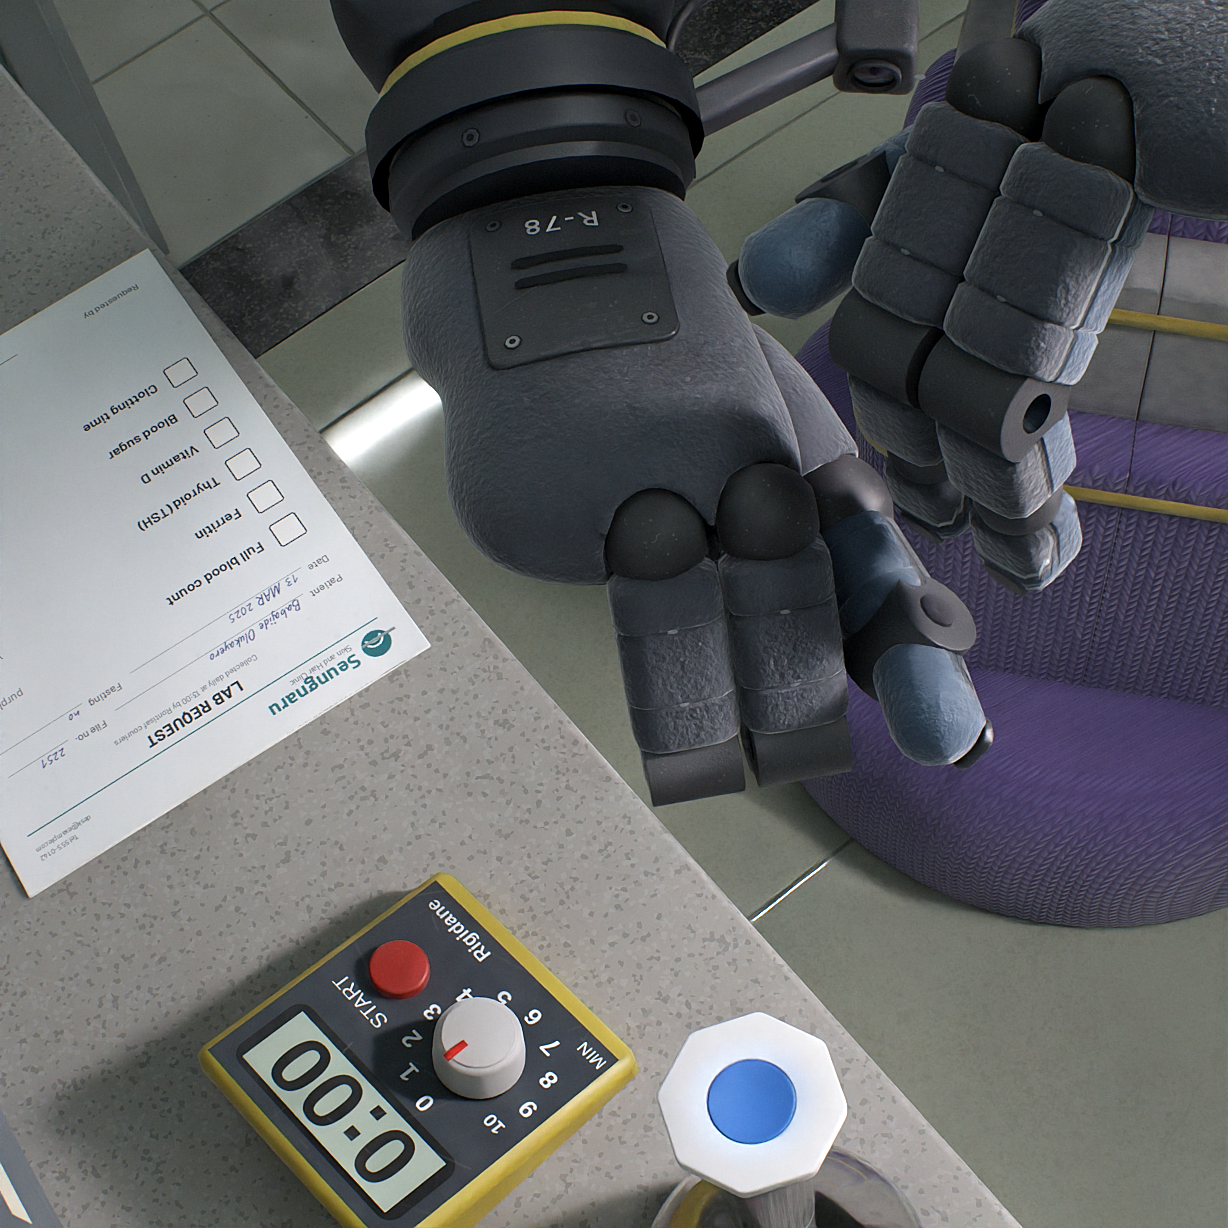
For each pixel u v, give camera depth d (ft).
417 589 2.019
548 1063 1.689
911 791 4.378
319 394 5.680
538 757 1.911
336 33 6.429
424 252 1.184
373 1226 1.587
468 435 1.088
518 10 1.153
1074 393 3.558
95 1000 1.834
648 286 1.118
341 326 5.795
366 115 6.218
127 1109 1.777
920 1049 4.551
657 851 1.849
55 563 2.079
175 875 1.890
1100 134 0.875
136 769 1.946
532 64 1.122
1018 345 0.904
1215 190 0.859
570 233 1.144
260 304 5.875
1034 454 0.947
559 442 1.062
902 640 1.082
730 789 1.112
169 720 1.969
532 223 1.153
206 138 6.254
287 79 6.345
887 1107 1.705
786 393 1.130
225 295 5.910
